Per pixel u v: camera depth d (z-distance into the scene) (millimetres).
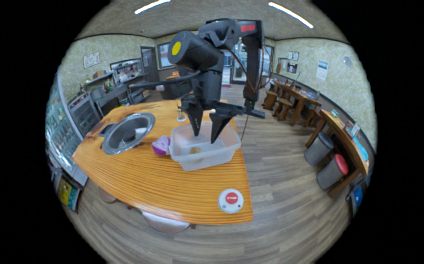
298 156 1088
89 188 525
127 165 268
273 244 355
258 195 781
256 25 174
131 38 1439
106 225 300
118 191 188
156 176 253
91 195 470
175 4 675
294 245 245
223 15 1343
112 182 204
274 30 1561
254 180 912
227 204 190
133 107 669
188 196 217
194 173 270
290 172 922
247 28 157
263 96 3010
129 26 849
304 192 677
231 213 182
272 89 3508
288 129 1587
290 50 1922
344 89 534
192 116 230
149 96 3156
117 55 1299
